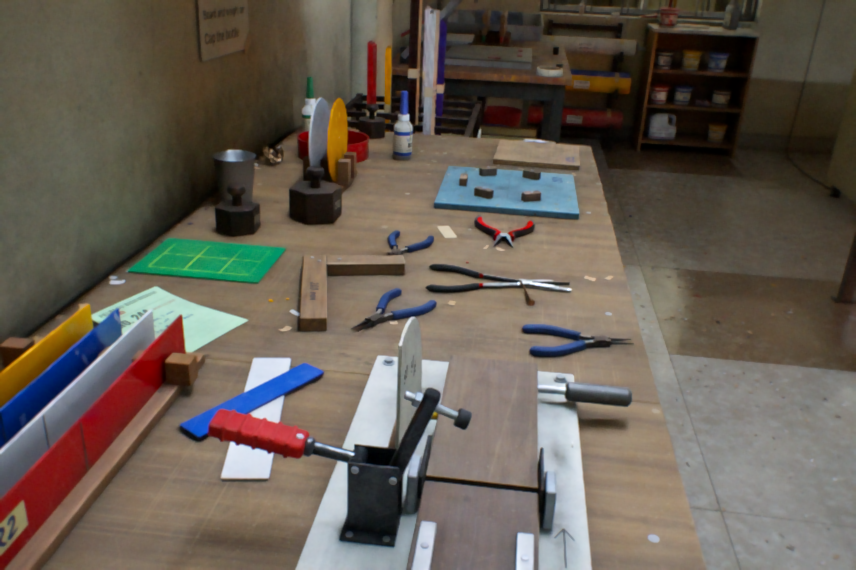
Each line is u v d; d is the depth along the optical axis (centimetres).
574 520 62.3
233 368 84.8
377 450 59.4
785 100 530.3
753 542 181.8
